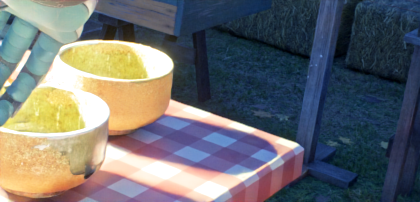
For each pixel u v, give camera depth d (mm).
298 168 928
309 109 2951
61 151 691
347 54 4216
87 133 702
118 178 791
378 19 4087
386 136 3425
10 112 555
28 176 691
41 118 801
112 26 3111
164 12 2864
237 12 3162
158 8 2873
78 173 710
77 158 703
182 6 2820
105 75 951
